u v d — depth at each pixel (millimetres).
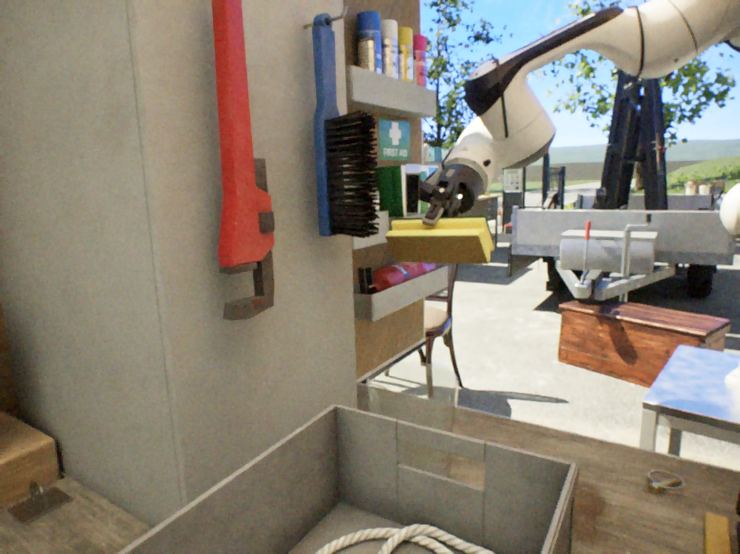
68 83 527
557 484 459
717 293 4789
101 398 606
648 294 4850
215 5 487
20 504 636
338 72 704
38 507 629
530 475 472
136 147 478
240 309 521
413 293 1515
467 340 3689
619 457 701
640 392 2708
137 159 480
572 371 3035
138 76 458
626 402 2597
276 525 506
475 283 5635
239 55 497
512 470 481
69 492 664
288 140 628
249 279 591
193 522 411
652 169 4597
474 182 813
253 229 526
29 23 551
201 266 530
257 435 622
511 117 800
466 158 830
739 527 530
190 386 530
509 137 822
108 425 608
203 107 517
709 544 511
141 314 523
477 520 511
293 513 530
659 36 709
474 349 3491
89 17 485
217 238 546
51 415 699
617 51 737
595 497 616
